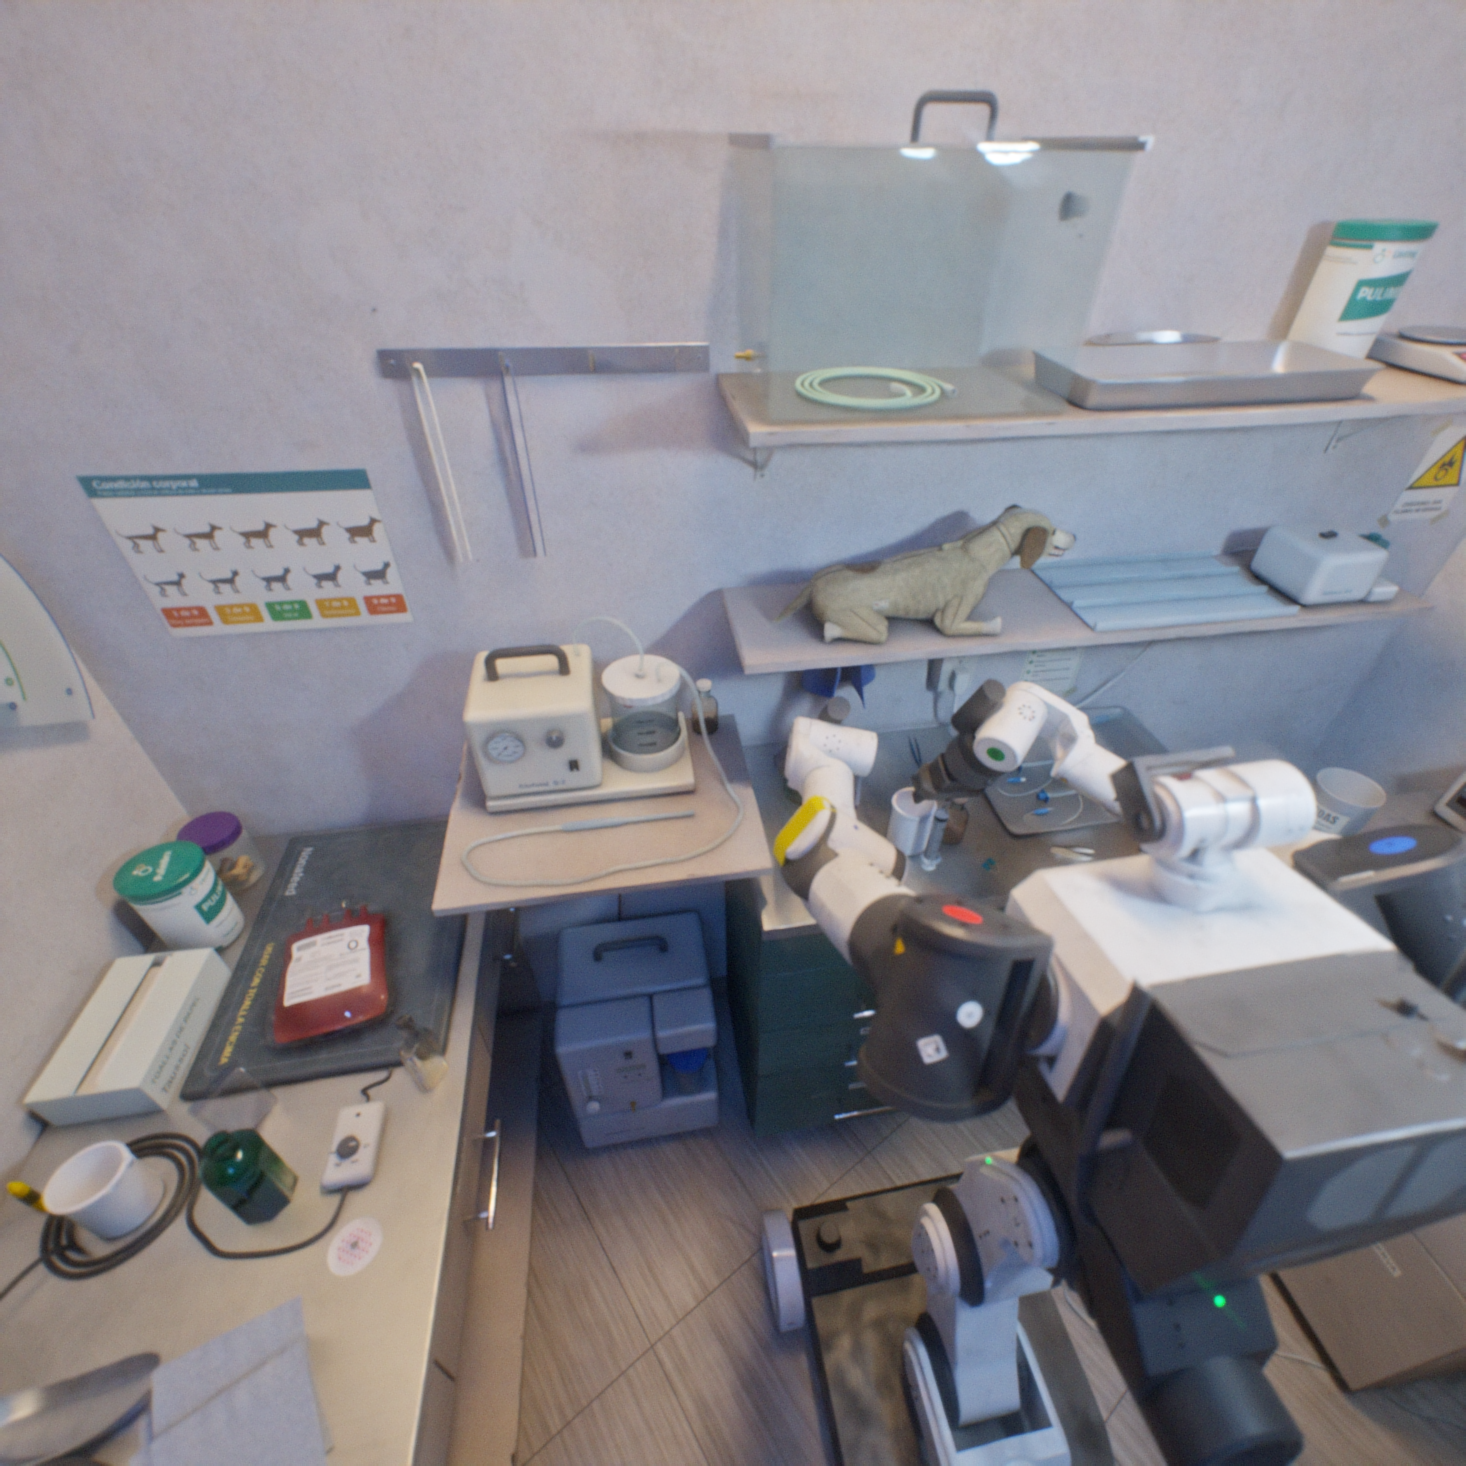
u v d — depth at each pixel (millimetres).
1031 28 889
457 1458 1284
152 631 1155
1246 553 1395
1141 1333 646
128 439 989
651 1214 1649
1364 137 1026
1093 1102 533
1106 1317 689
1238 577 1308
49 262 870
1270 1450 621
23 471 994
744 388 994
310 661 1231
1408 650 1624
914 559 1115
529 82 839
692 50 846
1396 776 1676
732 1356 1464
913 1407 1284
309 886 1318
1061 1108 611
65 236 859
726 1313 1515
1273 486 1347
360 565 1143
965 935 529
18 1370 829
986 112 929
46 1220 930
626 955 1587
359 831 1423
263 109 820
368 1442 782
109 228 860
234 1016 1124
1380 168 1054
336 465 1050
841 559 1286
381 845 1396
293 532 1095
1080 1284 740
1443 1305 1220
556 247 936
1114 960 547
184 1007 1084
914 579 1105
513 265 940
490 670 1134
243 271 900
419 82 825
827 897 725
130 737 1254
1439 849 612
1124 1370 672
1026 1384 1187
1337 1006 509
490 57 823
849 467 1184
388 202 882
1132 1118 557
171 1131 1013
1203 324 1141
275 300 922
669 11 825
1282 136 1006
